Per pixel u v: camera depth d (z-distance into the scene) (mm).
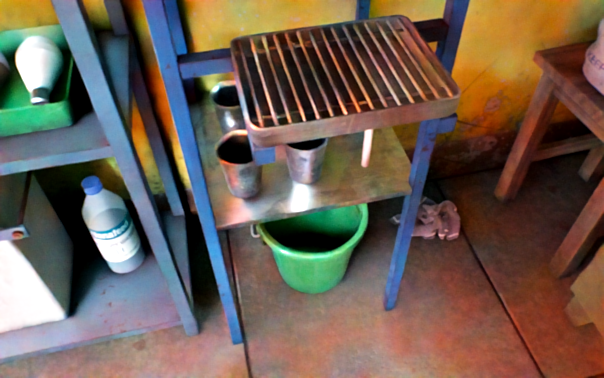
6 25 791
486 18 992
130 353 1020
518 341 1025
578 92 902
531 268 1141
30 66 676
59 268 983
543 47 1082
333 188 789
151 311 1000
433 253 1172
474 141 1256
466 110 1169
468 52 1044
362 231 972
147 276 1054
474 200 1279
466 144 1257
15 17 785
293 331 1046
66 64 757
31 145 641
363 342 1028
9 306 913
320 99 482
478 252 1172
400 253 916
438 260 1159
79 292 1031
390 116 446
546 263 1149
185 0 827
